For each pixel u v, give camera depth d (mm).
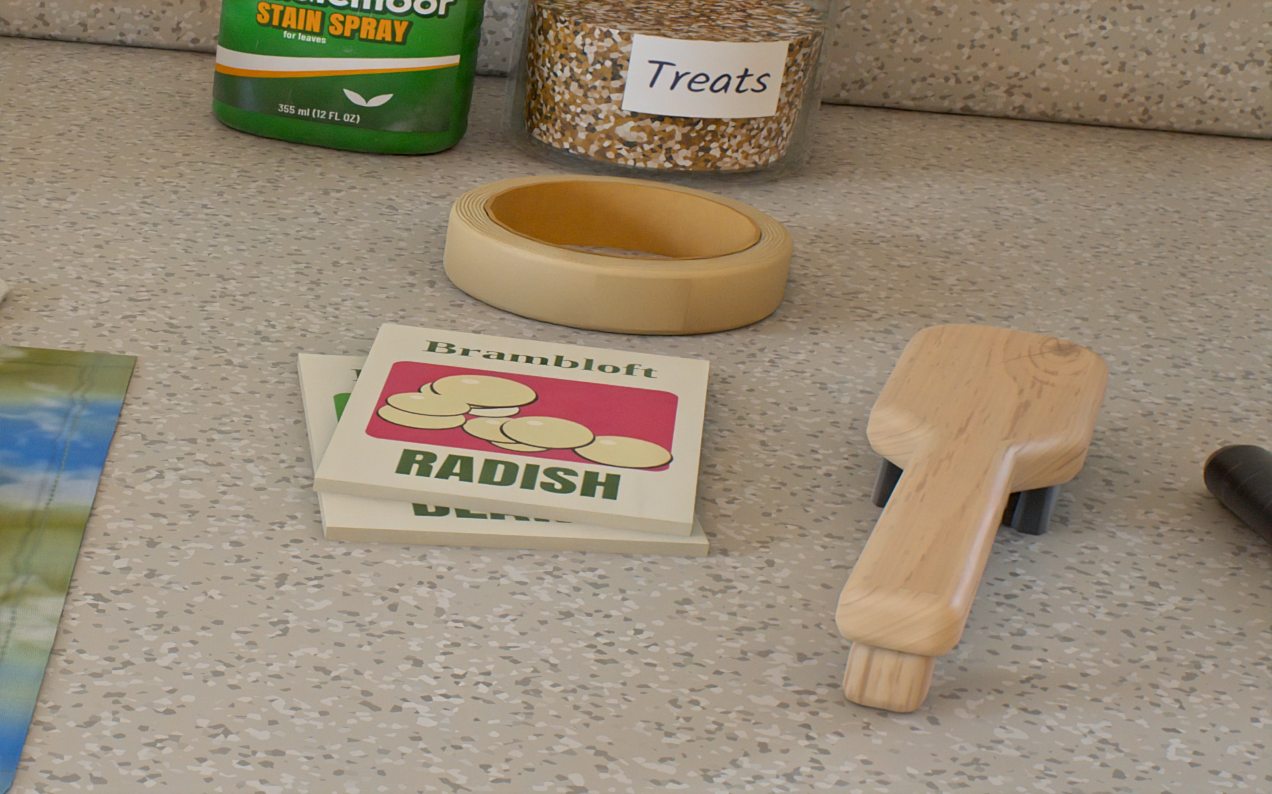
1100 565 681
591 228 884
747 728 588
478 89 1056
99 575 635
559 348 776
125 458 699
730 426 749
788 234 844
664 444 715
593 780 562
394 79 950
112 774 551
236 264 845
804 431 750
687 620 635
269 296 820
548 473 692
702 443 737
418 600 635
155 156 944
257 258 852
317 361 763
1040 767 581
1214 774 584
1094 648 637
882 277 878
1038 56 1058
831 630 636
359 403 726
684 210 875
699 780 565
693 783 564
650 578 655
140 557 645
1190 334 848
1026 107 1066
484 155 974
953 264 896
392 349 766
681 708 594
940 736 591
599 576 654
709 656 619
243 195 910
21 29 1074
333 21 946
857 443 745
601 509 673
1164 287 889
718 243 869
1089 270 900
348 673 598
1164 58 1056
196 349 775
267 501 681
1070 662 629
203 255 851
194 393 744
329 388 745
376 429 711
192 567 642
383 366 753
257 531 664
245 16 958
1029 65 1060
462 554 660
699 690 603
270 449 712
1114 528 703
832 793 564
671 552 668
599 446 711
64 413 722
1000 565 676
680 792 560
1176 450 757
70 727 567
